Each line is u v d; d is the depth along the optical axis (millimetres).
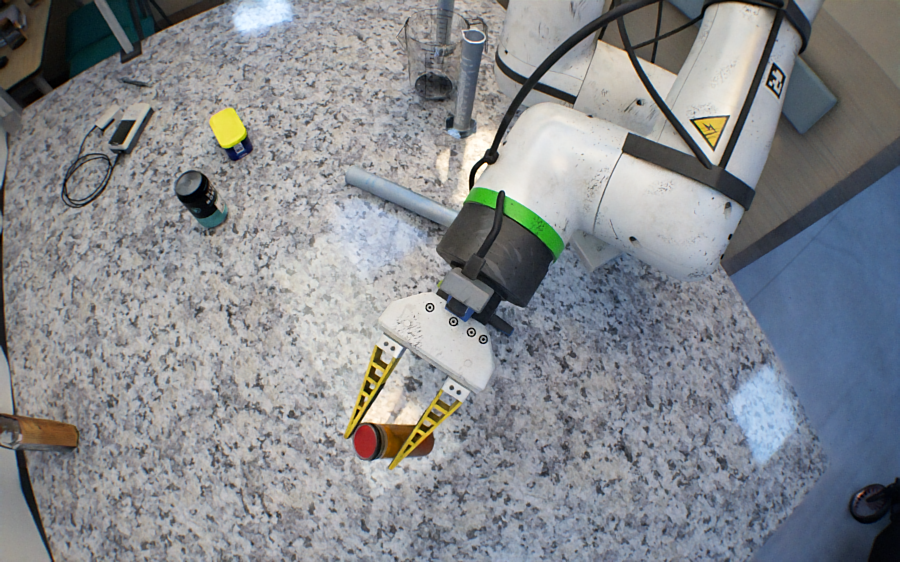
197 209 586
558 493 549
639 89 478
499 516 533
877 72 617
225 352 583
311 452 545
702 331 649
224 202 646
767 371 632
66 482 482
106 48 1280
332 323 611
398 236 667
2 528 381
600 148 321
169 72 777
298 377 580
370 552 505
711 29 264
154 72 776
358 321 615
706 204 280
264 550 491
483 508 536
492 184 350
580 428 583
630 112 492
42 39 913
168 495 501
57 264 604
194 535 486
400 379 591
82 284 596
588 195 331
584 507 543
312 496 525
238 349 586
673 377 618
